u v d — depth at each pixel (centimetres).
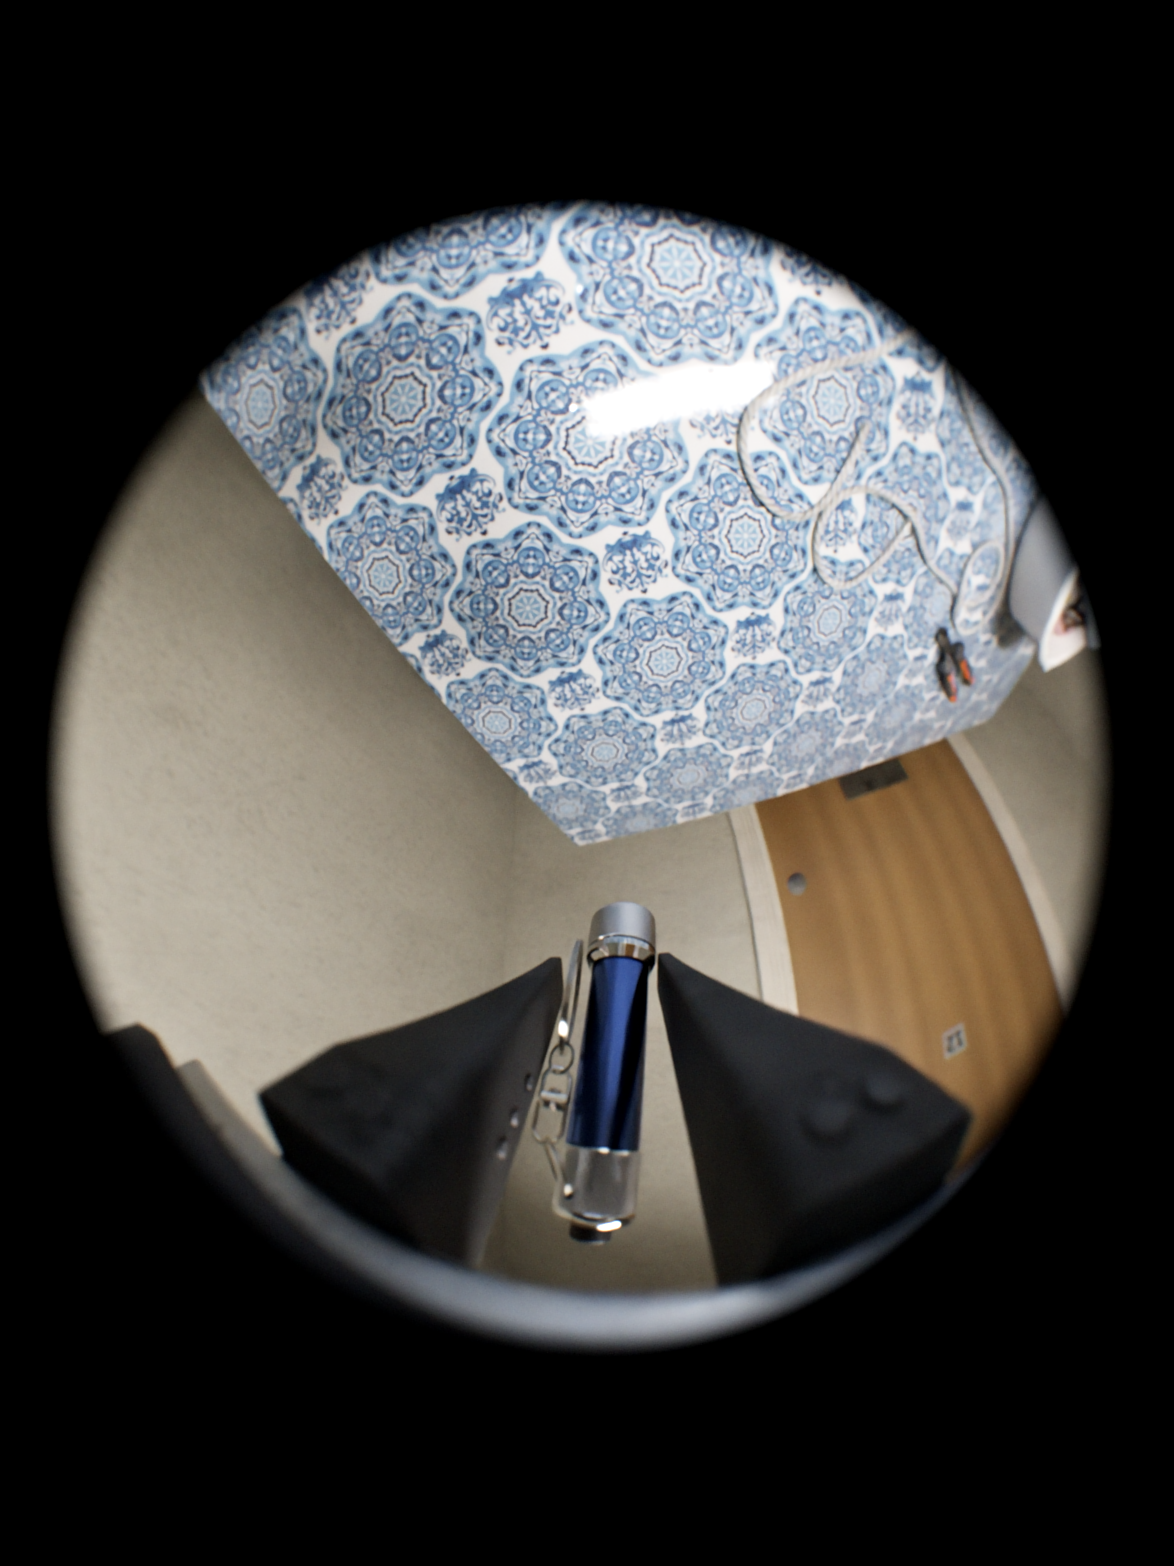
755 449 12.8
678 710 35.9
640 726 38.1
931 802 46.6
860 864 52.0
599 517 19.1
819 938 49.4
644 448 14.4
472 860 77.7
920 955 33.5
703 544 20.3
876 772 59.2
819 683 30.7
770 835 67.2
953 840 38.9
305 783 36.9
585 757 42.7
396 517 17.0
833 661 27.8
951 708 29.2
